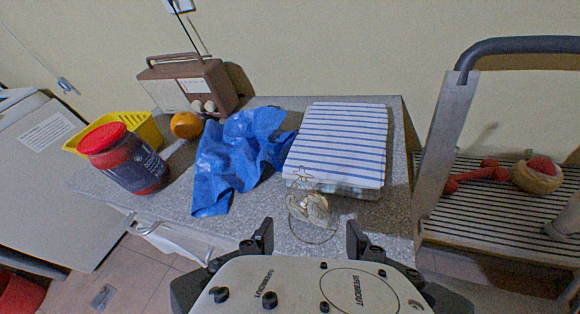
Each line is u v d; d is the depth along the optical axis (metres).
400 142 0.357
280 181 0.351
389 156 0.341
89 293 1.148
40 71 0.891
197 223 0.327
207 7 0.451
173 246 0.970
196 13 0.469
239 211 0.326
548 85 0.355
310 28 0.414
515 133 0.436
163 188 0.400
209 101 0.486
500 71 0.365
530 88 0.368
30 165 0.932
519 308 0.451
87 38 0.644
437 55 0.379
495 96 0.397
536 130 0.417
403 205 0.279
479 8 0.314
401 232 0.256
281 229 0.291
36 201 0.962
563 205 0.388
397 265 0.122
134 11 0.517
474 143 0.485
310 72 0.485
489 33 0.332
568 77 0.335
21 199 0.914
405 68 0.413
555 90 0.356
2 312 0.980
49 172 0.996
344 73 0.461
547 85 0.355
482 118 0.436
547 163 0.388
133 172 0.340
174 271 1.138
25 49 0.801
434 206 0.429
